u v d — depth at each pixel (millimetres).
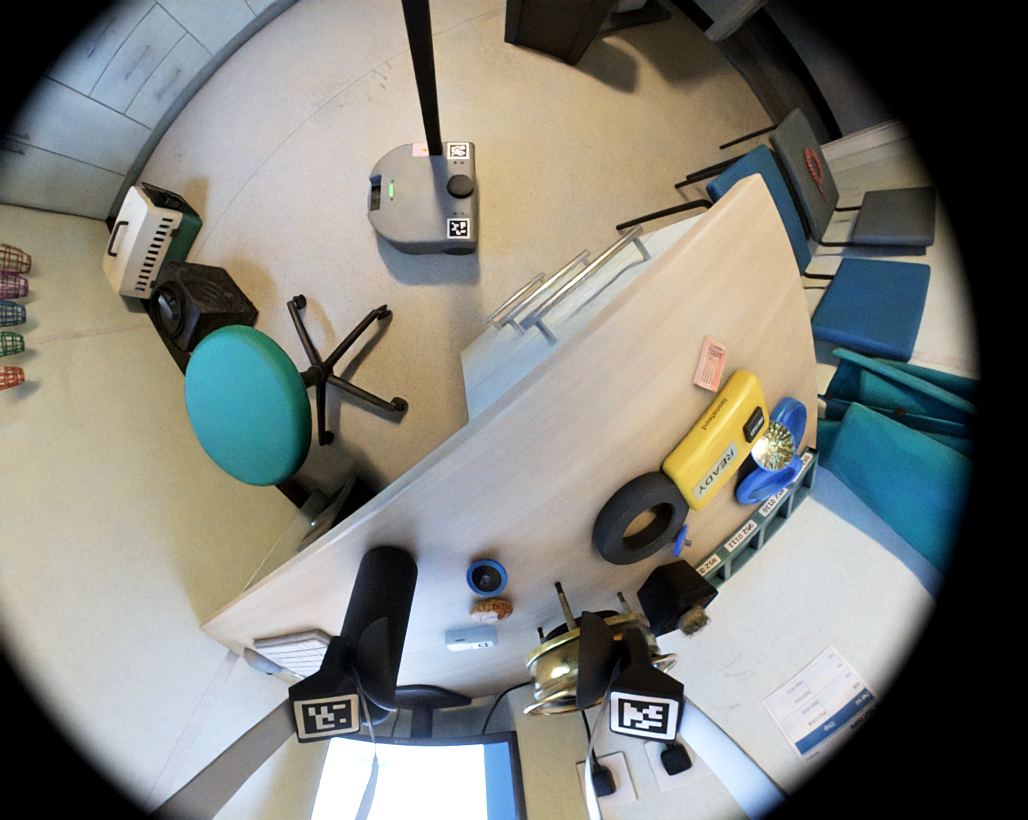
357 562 210
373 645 65
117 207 580
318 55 510
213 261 776
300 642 257
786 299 140
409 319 866
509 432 174
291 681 386
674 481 163
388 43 516
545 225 777
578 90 591
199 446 722
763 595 188
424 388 929
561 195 742
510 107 637
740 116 497
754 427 139
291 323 862
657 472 181
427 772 174
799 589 143
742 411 140
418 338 883
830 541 139
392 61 555
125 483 399
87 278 436
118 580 244
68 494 224
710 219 132
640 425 174
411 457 1002
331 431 975
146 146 488
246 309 790
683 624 161
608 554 182
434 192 614
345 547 205
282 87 554
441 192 614
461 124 666
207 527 574
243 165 663
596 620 68
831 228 329
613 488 188
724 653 172
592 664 52
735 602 220
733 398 146
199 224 706
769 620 153
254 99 556
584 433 175
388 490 207
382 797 133
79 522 224
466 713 346
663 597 192
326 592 228
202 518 578
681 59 437
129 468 432
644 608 213
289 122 623
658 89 538
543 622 245
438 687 325
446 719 348
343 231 778
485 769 160
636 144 652
